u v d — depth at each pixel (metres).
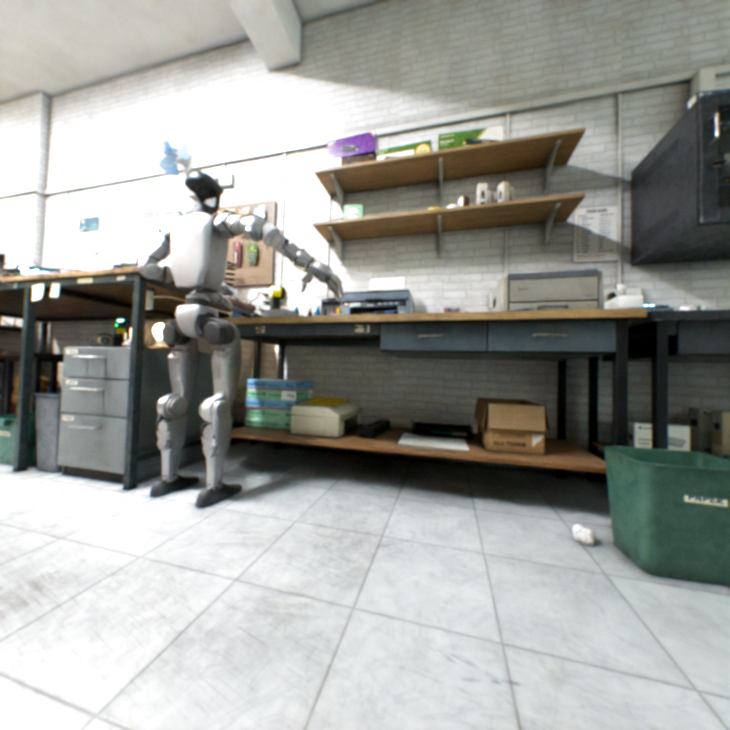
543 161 1.630
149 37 2.244
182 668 0.512
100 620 0.604
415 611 0.649
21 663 0.513
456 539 0.937
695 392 1.477
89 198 2.596
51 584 0.698
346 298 1.466
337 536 0.935
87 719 0.435
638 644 0.583
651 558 0.789
